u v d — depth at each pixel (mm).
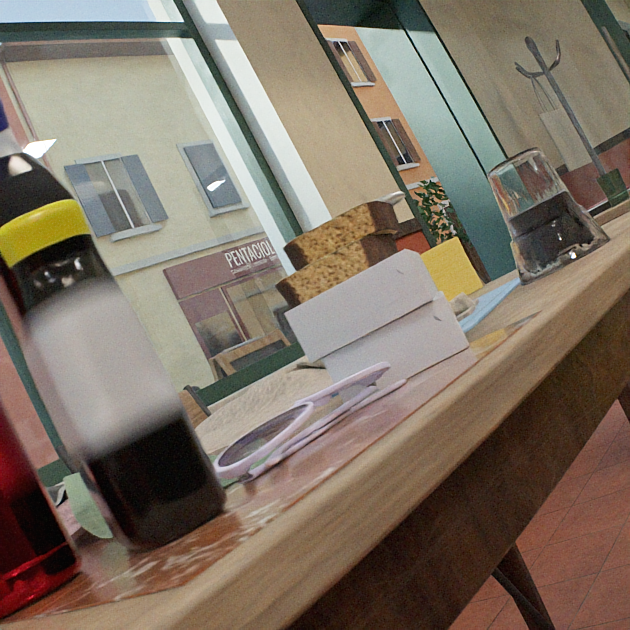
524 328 465
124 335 344
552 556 2050
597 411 601
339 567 267
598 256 706
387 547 370
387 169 3379
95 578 332
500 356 408
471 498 434
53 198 348
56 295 336
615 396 639
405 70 4316
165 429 338
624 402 2272
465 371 408
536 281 824
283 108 3004
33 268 337
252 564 242
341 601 336
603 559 1854
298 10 3406
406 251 515
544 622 1468
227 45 3004
